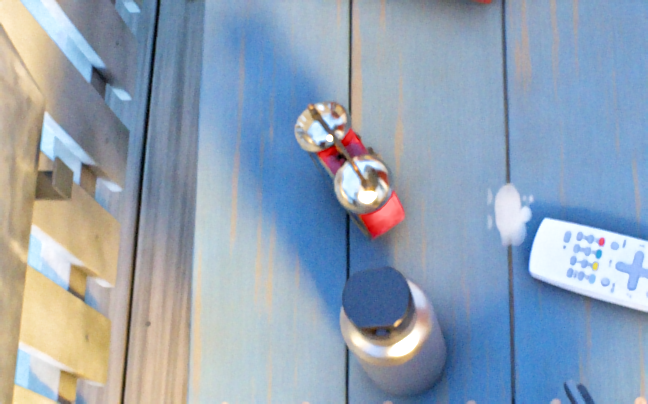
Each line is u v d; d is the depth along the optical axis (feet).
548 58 3.780
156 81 6.591
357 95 3.842
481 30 3.839
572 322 3.548
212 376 3.667
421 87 3.817
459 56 3.826
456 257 3.654
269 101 3.882
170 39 6.647
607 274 3.498
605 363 3.502
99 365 5.878
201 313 3.726
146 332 6.216
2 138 3.106
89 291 6.322
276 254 3.741
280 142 3.838
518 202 3.668
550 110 3.734
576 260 3.530
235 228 3.784
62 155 5.865
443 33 3.856
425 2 3.894
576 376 3.504
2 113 3.100
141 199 6.481
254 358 3.663
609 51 3.757
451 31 3.853
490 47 3.819
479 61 3.812
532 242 3.631
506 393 3.522
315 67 3.890
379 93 3.833
